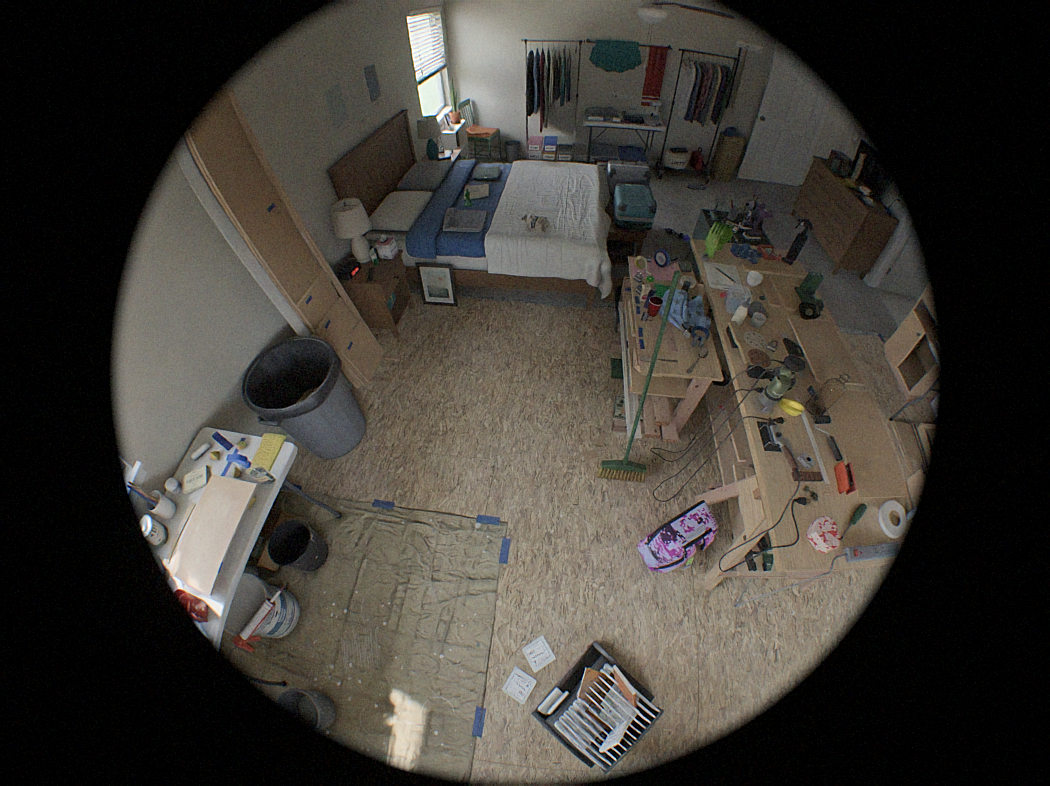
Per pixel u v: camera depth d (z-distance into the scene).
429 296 3.289
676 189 4.818
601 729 1.288
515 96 4.848
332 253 2.725
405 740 1.421
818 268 3.694
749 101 4.406
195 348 1.639
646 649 1.684
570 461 2.351
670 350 1.877
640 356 1.857
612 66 4.246
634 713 1.351
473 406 2.630
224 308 1.800
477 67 4.593
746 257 2.286
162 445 1.465
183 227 1.472
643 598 1.839
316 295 2.307
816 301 1.941
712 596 1.824
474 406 2.630
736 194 4.775
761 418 1.534
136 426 1.312
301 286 2.200
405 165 3.647
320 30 2.055
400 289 3.168
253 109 1.731
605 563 1.960
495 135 5.070
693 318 1.963
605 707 1.388
